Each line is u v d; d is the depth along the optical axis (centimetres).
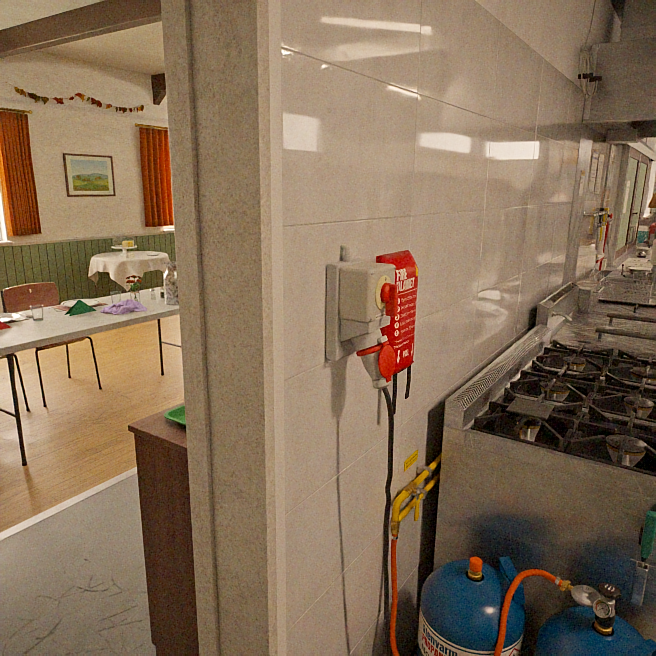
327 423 124.6
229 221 98.7
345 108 111.5
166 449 157.2
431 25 137.8
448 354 184.6
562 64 255.8
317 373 117.8
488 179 191.6
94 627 200.3
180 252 107.6
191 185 100.5
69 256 670.0
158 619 178.8
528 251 253.8
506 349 247.3
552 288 312.3
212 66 93.6
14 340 300.0
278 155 96.0
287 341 106.9
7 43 518.8
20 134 593.0
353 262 117.6
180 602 169.4
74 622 202.5
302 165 102.5
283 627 121.5
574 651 134.0
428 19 136.0
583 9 274.4
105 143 687.9
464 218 177.8
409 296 138.8
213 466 115.5
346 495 137.8
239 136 93.4
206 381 110.8
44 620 203.2
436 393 180.6
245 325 101.8
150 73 717.7
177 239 107.3
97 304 389.7
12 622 202.1
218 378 109.0
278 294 101.9
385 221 133.1
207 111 96.3
